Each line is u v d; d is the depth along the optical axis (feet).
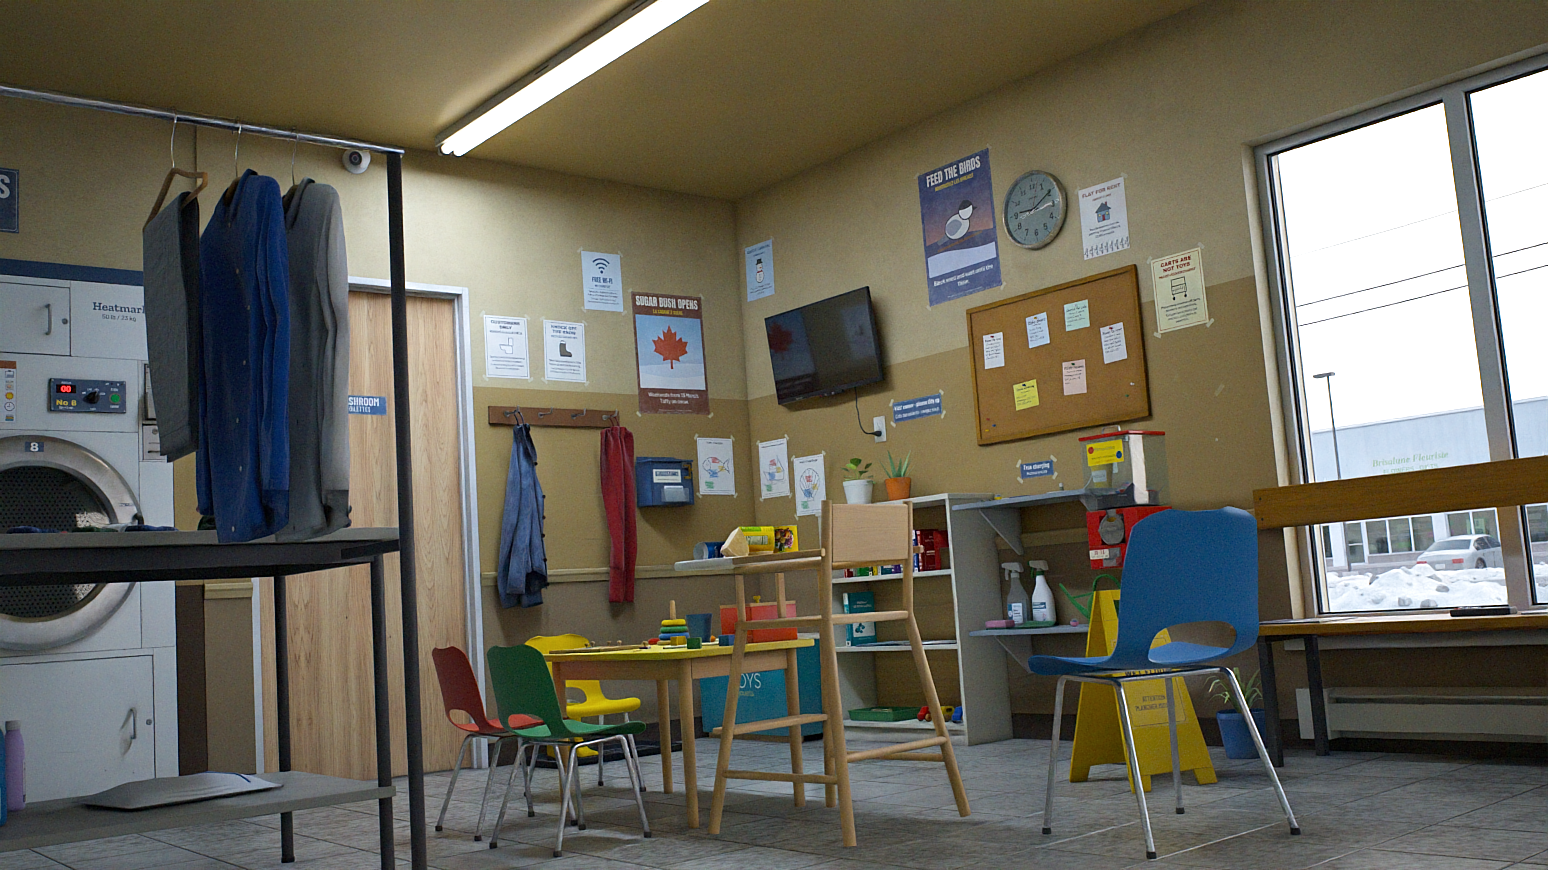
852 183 21.217
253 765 17.184
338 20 15.413
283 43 15.909
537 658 12.025
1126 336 17.201
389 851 10.688
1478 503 13.712
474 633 19.406
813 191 21.916
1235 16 16.157
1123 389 17.217
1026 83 18.595
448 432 19.793
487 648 19.441
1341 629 13.490
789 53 17.260
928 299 19.911
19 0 14.342
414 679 9.668
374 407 19.125
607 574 20.821
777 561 12.645
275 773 12.290
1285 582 15.498
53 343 16.356
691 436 22.221
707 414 22.486
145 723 16.436
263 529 8.829
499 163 20.636
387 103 17.983
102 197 16.985
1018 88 18.701
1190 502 16.478
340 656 18.344
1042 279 18.304
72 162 16.813
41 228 16.487
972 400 19.209
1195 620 10.496
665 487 21.212
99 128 17.070
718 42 16.772
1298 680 15.343
